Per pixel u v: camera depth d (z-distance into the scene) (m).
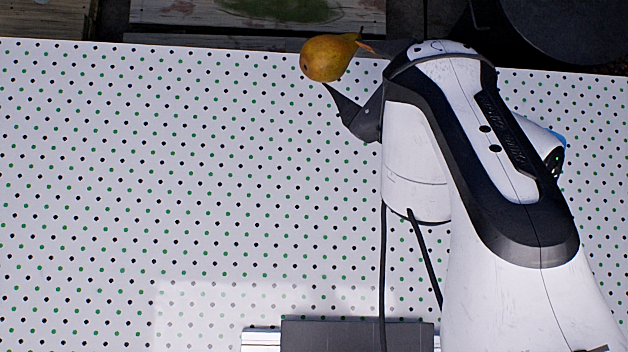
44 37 1.518
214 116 0.946
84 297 0.872
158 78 0.949
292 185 0.937
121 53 0.950
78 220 0.893
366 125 0.610
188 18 1.662
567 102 1.014
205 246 0.905
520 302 0.249
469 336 0.260
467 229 0.282
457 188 0.299
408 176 0.427
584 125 1.009
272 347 0.848
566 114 1.010
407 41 0.632
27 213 0.887
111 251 0.889
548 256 0.253
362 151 0.960
